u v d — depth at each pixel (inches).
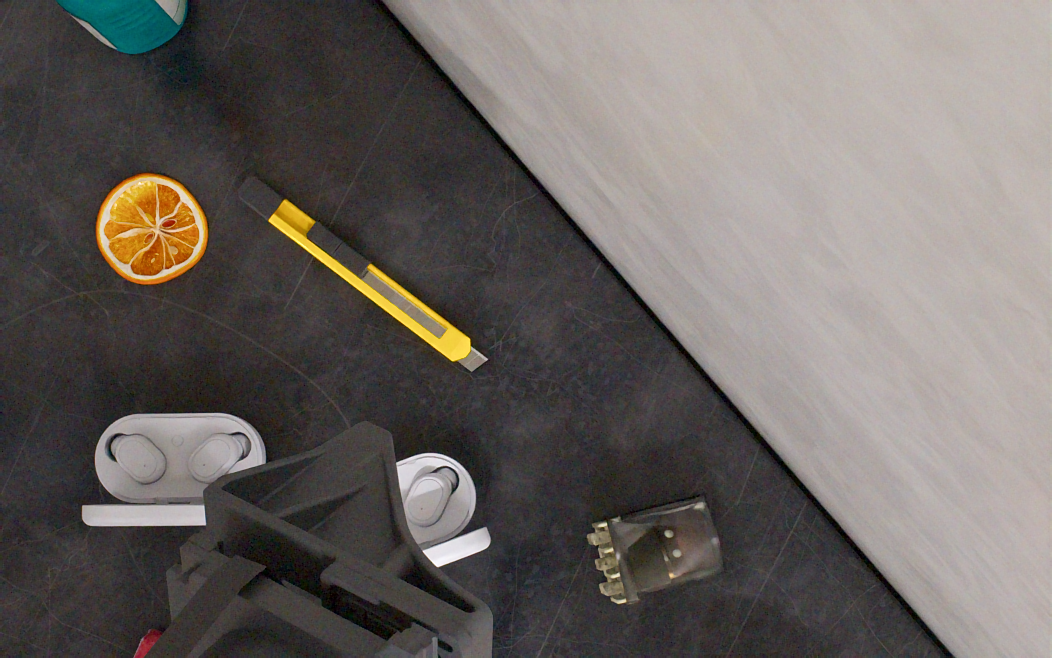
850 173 12.11
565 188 29.29
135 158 32.58
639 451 31.60
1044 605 18.55
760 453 31.49
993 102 8.64
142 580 31.80
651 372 31.73
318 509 21.61
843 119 11.24
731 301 22.03
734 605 31.25
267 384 32.04
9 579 31.92
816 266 15.60
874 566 31.55
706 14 12.29
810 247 15.20
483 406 31.82
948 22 8.36
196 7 32.80
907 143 10.41
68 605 31.83
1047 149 8.48
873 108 10.48
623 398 31.71
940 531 21.14
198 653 21.12
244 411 32.02
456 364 31.91
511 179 32.20
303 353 32.07
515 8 19.57
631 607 31.34
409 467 30.92
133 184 32.41
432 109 32.40
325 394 31.98
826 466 26.43
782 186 14.34
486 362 31.89
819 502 31.58
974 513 18.07
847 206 12.90
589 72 18.44
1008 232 9.99
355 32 32.61
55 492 32.04
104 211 32.40
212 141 32.54
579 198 28.55
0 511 32.05
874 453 21.07
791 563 31.28
